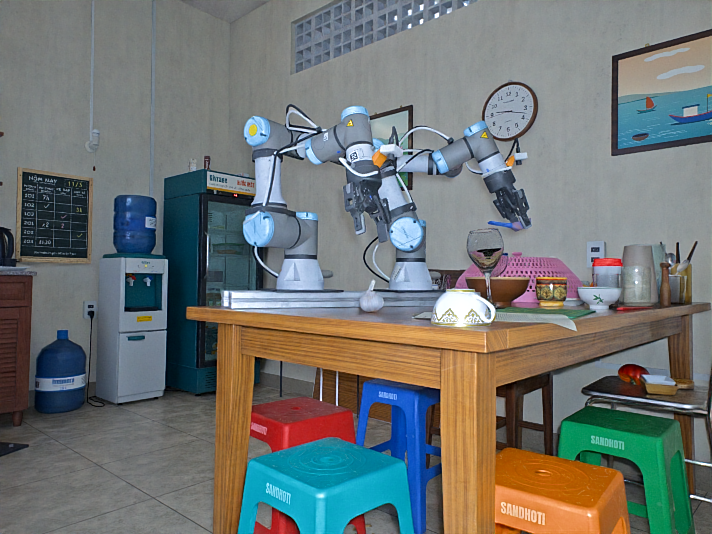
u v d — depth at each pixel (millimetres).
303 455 1107
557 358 1147
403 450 2110
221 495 1309
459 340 795
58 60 3494
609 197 2379
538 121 2613
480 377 851
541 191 2591
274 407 1517
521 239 2654
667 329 1881
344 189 1066
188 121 4179
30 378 3350
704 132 2138
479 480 844
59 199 3472
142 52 3912
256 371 3945
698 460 2129
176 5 4121
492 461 876
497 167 1369
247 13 4314
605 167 2395
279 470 1022
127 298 3503
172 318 3828
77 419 3040
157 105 3991
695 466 2128
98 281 3656
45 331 3413
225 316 1218
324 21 3766
